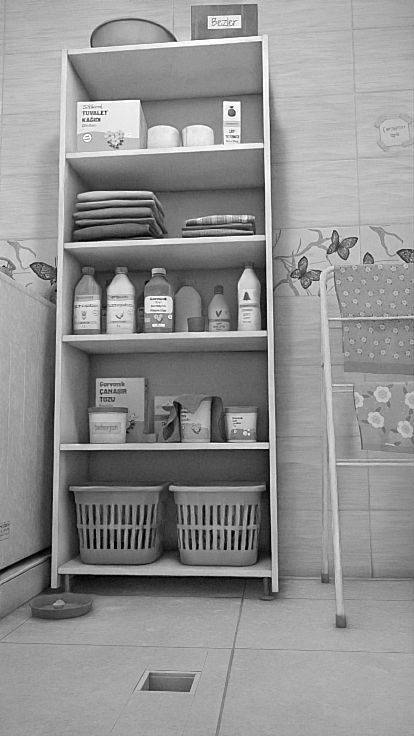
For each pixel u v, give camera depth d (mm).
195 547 1921
